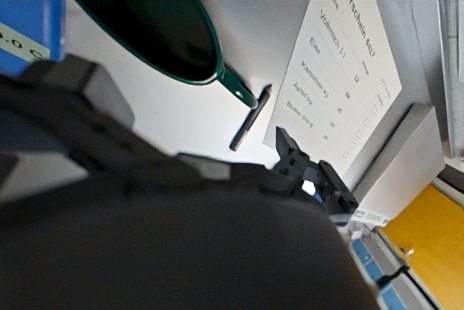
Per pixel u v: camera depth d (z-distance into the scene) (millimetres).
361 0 191
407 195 569
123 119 63
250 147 251
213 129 213
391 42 240
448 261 1253
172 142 202
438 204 1339
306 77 220
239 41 170
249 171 63
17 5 106
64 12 117
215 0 146
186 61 159
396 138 371
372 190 423
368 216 551
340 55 220
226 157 245
